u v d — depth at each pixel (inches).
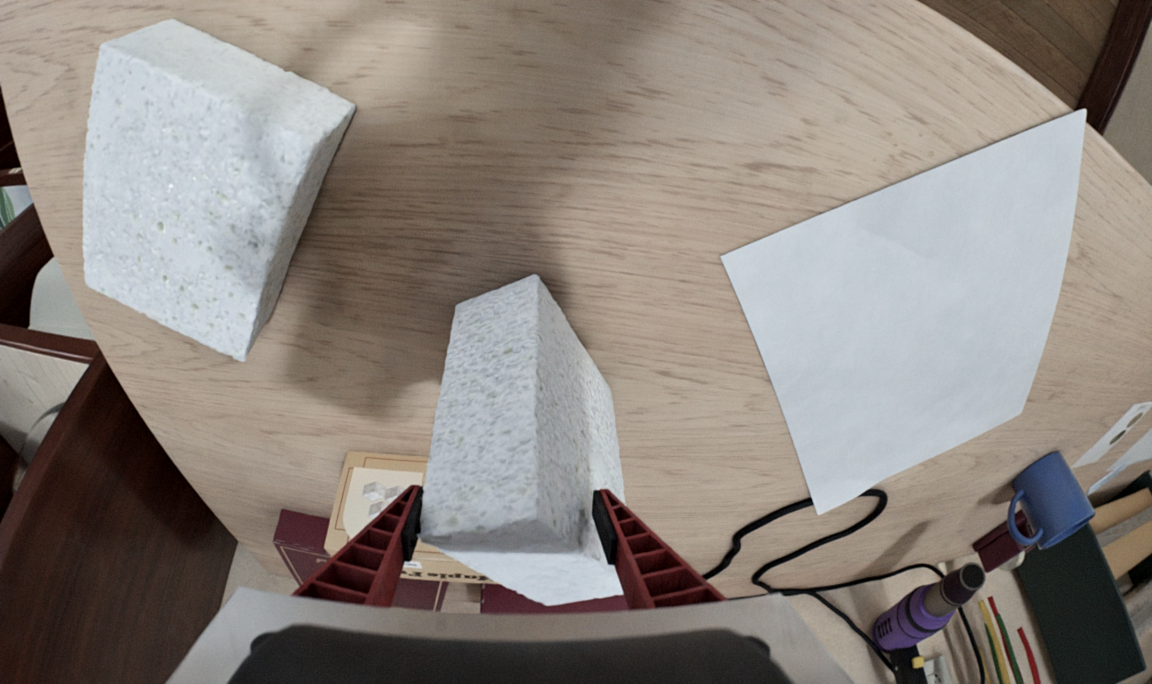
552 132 6.37
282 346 8.87
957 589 14.81
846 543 18.68
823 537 17.64
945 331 9.43
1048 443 14.91
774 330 9.13
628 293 8.41
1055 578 21.11
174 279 5.73
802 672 1.98
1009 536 21.10
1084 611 17.76
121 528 11.13
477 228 7.38
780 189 7.07
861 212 7.30
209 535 17.20
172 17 4.41
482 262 7.82
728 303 8.66
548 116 6.21
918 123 6.16
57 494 8.31
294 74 5.33
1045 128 5.84
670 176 6.91
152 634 11.63
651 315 8.78
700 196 7.15
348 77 5.56
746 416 11.10
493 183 6.87
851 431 11.94
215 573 17.30
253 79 4.71
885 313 8.95
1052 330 9.76
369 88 5.70
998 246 7.76
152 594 12.23
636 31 5.42
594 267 8.00
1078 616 18.07
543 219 7.34
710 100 6.09
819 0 5.00
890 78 5.69
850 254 7.91
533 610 13.85
